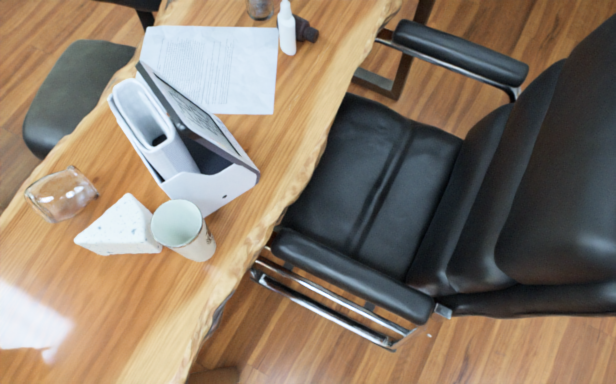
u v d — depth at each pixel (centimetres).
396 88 150.0
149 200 60.2
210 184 51.8
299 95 66.2
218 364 125.2
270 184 60.8
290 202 60.9
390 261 83.2
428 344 126.5
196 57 69.0
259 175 58.5
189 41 70.2
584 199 39.9
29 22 172.7
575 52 57.8
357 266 64.2
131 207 52.4
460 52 78.5
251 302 131.5
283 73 67.7
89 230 51.3
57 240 58.2
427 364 124.5
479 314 62.3
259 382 123.3
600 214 38.1
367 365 124.6
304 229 85.4
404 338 88.4
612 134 41.6
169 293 55.4
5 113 157.3
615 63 46.5
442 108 155.8
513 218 49.9
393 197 87.1
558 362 124.2
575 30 167.8
